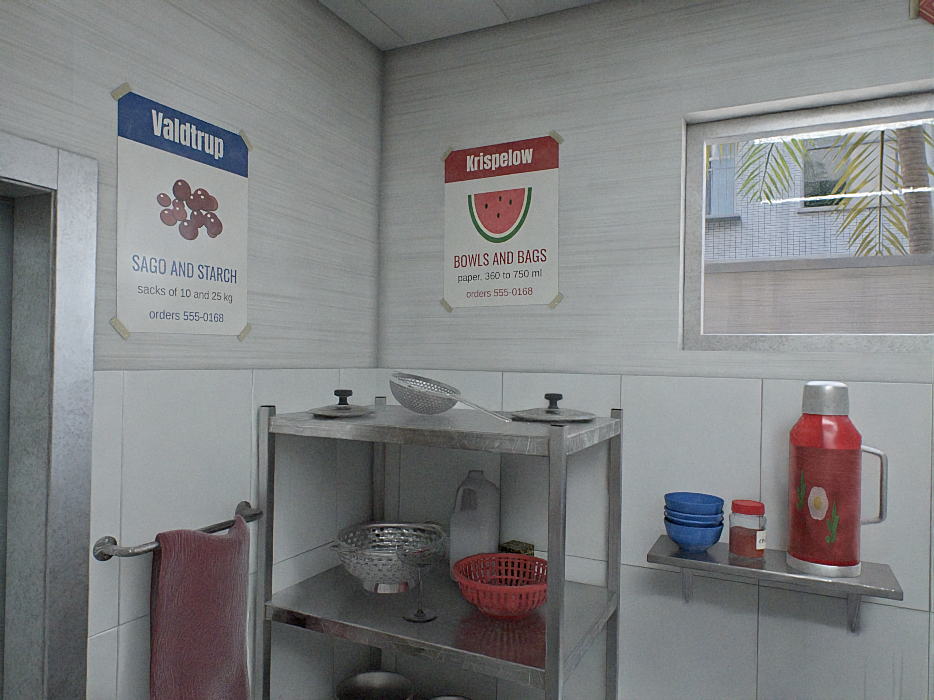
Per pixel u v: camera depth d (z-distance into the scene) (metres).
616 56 1.538
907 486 1.268
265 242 1.427
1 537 1.062
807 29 1.361
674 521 1.333
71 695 1.041
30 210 1.033
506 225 1.656
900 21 1.289
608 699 1.491
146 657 1.165
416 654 1.215
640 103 1.512
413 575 1.510
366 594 1.441
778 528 1.366
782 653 1.360
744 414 1.398
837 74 1.336
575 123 1.580
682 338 1.527
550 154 1.606
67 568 1.032
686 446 1.449
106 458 1.089
